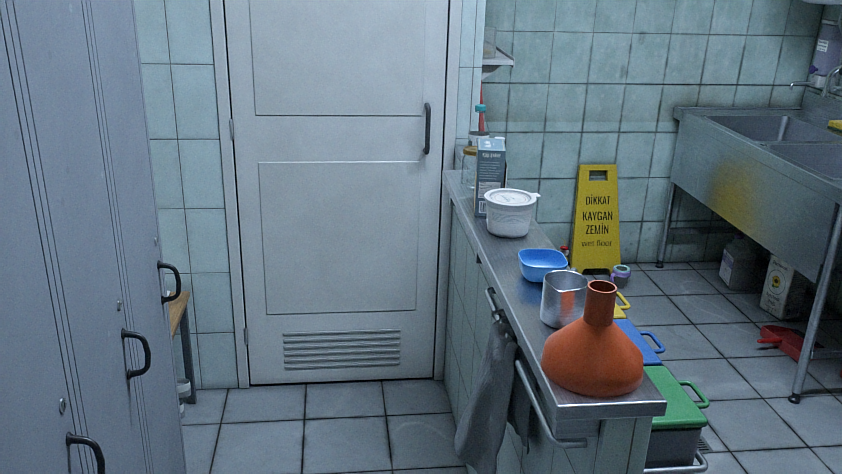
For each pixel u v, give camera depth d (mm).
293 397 2803
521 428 1592
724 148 3304
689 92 3744
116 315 1325
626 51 3625
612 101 3714
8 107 896
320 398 2802
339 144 2531
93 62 1220
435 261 2743
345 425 2652
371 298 2767
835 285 3603
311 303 2745
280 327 2771
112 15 1331
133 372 1391
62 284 1065
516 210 1741
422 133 2550
